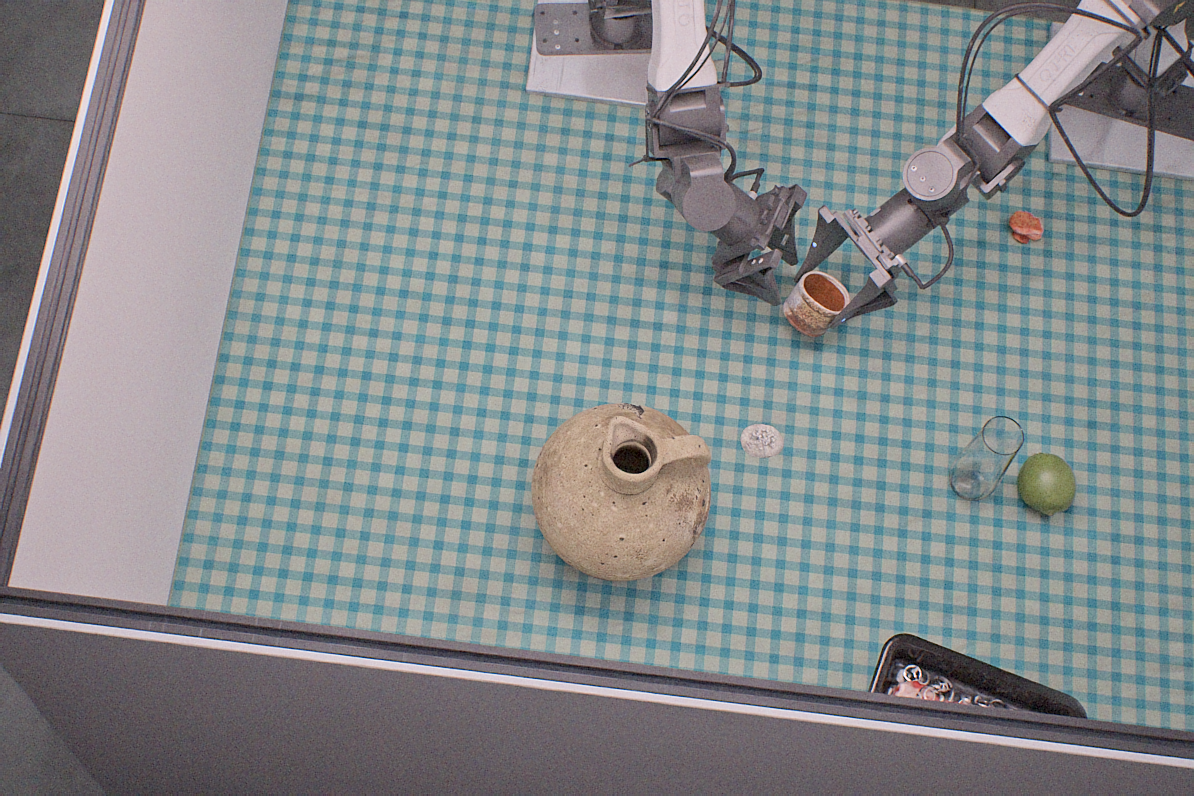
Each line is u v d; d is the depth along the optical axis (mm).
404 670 1285
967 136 2034
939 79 2348
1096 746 1301
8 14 3195
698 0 1930
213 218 2008
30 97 3137
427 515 2078
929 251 2253
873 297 2048
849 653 2054
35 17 3197
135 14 1470
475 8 2338
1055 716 1307
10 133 3108
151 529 1883
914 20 2380
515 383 2147
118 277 1606
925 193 1973
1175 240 2284
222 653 1292
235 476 2079
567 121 2285
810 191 2273
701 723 1329
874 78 2342
